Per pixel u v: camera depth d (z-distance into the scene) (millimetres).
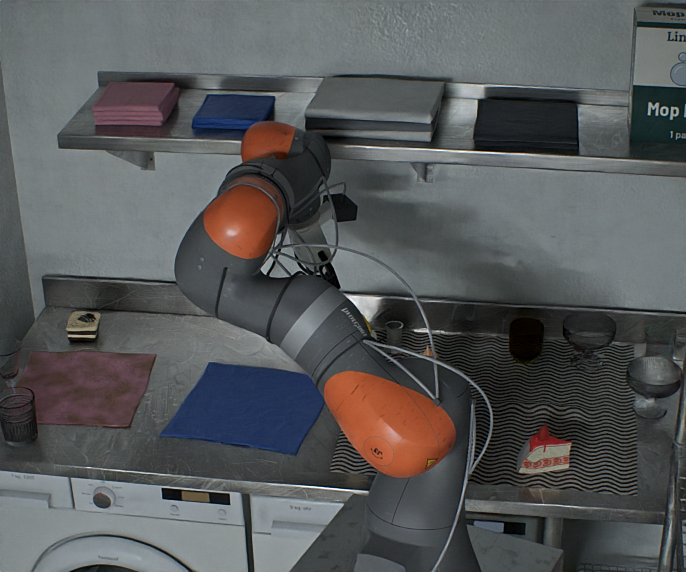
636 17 2773
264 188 2374
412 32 3061
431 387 2277
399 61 3099
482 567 2558
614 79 3035
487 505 2803
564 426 3009
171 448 2978
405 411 2244
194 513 3045
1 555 3214
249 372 3225
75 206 3419
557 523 2838
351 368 2278
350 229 3328
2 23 3207
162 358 3294
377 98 2943
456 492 2398
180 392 3166
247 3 3089
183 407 3107
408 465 2255
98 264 3491
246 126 2970
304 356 2328
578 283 3298
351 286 3403
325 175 2689
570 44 3013
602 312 3273
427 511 2375
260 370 3231
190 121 3029
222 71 3180
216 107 3027
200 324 3425
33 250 3502
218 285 2359
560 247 3259
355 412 2264
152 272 3476
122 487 3043
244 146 2690
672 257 3223
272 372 3223
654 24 2746
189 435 3013
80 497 3078
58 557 3131
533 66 3053
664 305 3288
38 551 3187
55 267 3516
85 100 3272
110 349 3335
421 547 2383
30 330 3422
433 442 2252
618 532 3635
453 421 2283
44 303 3576
